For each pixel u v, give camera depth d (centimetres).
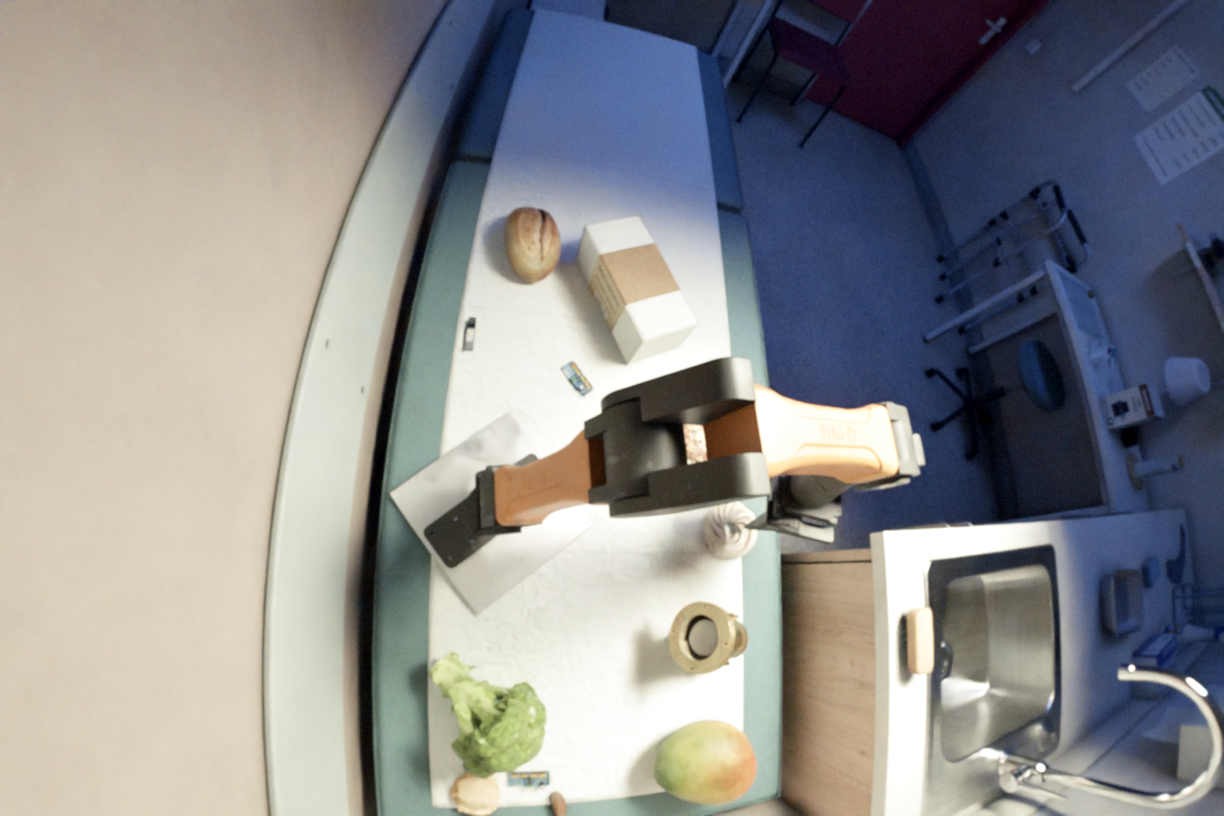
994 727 62.1
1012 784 49.4
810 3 177.2
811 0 168.5
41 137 8.2
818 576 73.4
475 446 64.9
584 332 75.9
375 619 55.8
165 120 14.7
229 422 26.7
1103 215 143.1
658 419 30.7
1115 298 142.3
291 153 28.6
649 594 67.9
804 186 213.1
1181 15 84.2
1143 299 129.9
